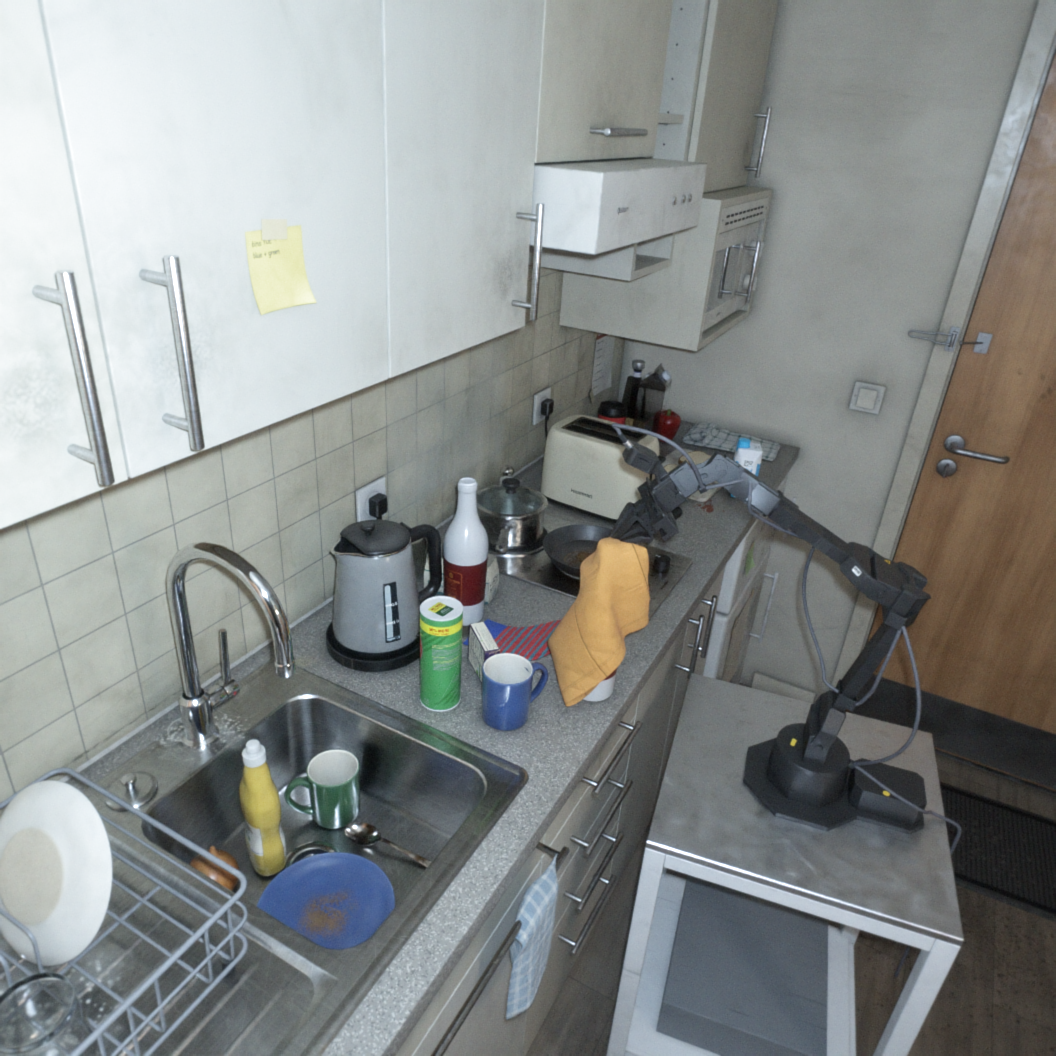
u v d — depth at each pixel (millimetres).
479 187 1081
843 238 2162
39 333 614
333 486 1465
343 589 1332
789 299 2288
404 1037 869
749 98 2027
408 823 1276
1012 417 2135
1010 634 2354
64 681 1074
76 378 650
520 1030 1464
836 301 2231
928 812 1335
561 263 1768
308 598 1491
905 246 2100
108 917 945
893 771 1397
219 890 898
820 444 2405
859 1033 1787
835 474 2418
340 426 1436
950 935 1180
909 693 2575
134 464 721
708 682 1671
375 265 937
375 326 968
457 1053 1163
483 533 1436
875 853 1305
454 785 1216
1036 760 2460
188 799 1142
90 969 889
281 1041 833
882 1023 1810
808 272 2237
